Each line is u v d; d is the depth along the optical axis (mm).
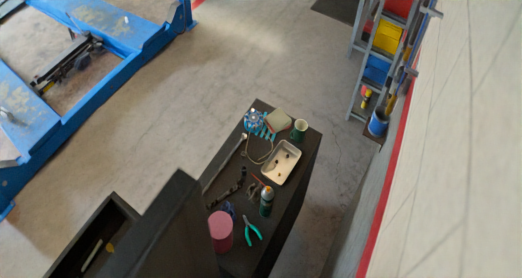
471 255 248
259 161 1689
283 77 3547
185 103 3275
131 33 3696
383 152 1356
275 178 1625
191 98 3320
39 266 2192
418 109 834
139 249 420
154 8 4446
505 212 215
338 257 1490
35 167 2673
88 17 3963
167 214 453
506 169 237
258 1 4575
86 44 3665
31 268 2175
